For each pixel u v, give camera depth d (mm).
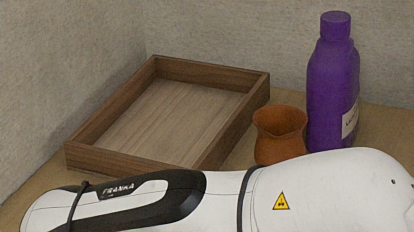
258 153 1595
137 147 1771
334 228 657
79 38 1834
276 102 1885
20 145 1699
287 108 1615
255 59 1981
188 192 750
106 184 844
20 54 1646
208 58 2049
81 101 1887
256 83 1833
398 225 649
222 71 1920
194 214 743
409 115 1782
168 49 2100
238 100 1895
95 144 1799
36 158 1760
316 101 1617
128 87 1902
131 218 777
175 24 2050
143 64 1971
